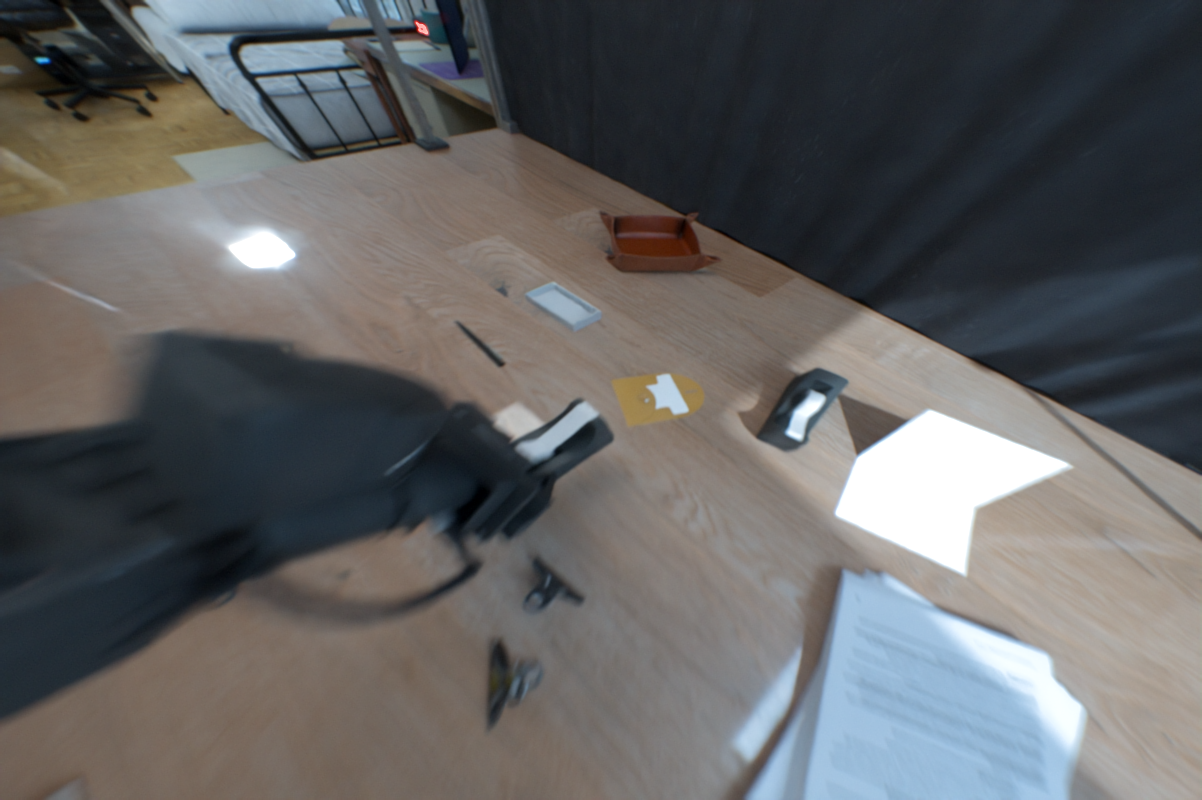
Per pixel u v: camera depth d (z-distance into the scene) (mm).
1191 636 358
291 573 322
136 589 70
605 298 568
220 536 101
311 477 99
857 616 324
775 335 553
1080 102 333
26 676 72
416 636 304
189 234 568
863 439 458
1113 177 350
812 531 385
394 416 110
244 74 1282
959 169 413
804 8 406
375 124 1654
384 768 259
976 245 457
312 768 256
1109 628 356
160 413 83
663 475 406
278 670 284
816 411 429
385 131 1703
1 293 470
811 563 366
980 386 530
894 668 304
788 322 573
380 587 322
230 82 1484
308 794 249
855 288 606
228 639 292
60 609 68
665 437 435
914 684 299
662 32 512
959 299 517
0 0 1748
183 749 256
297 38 1289
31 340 434
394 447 118
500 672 284
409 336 489
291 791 249
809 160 516
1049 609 361
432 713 278
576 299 541
